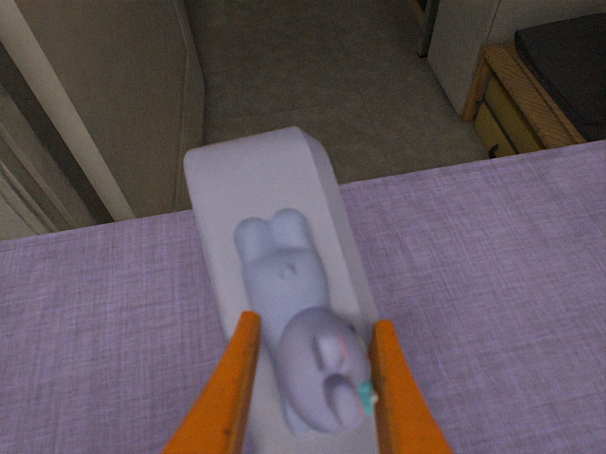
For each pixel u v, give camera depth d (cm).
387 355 10.2
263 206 13.5
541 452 27.7
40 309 33.8
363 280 13.8
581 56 133.5
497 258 35.4
